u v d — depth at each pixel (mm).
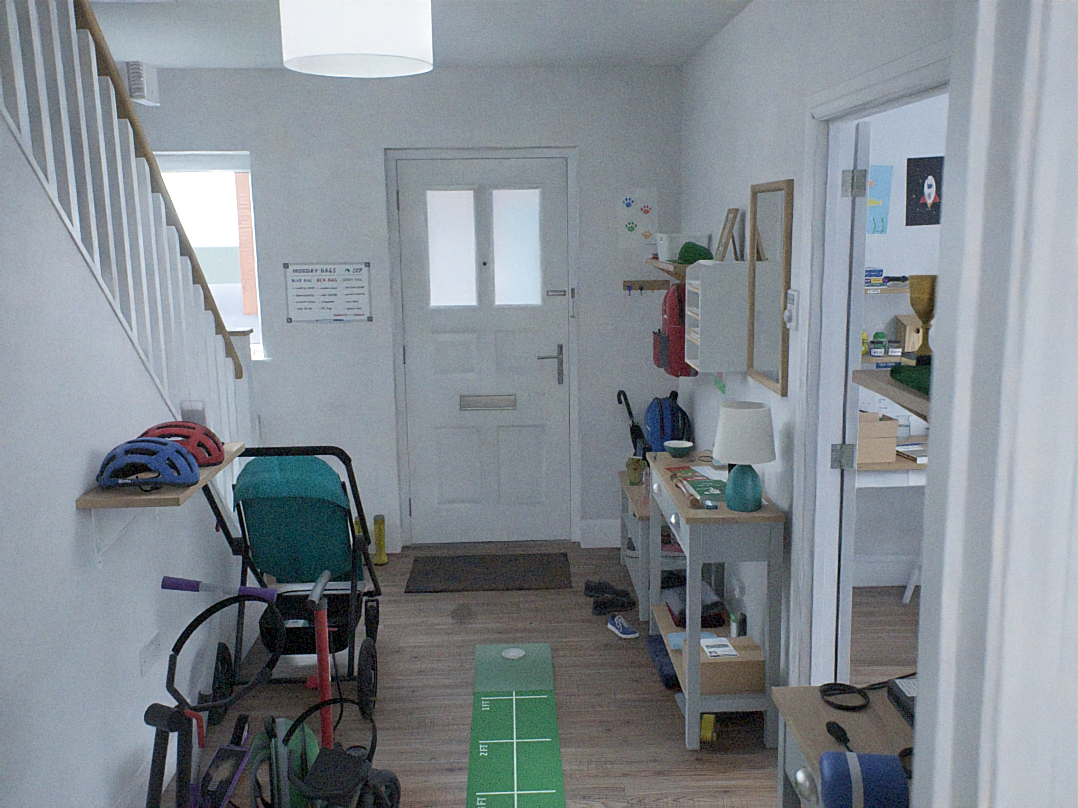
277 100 4873
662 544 4344
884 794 1593
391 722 3490
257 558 3679
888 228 4431
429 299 5164
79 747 2549
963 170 627
